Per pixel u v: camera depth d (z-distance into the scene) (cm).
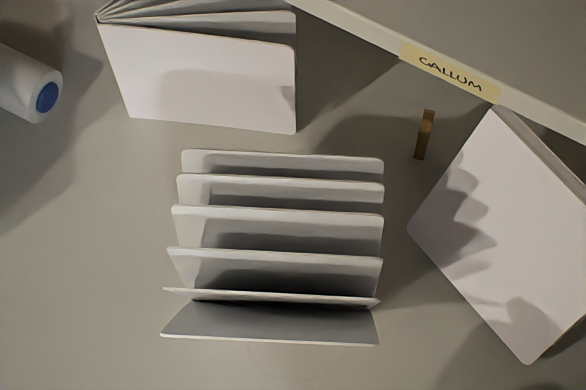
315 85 91.6
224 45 76.7
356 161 73.8
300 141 89.4
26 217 86.6
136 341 82.3
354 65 92.5
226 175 71.9
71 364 81.5
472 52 47.9
